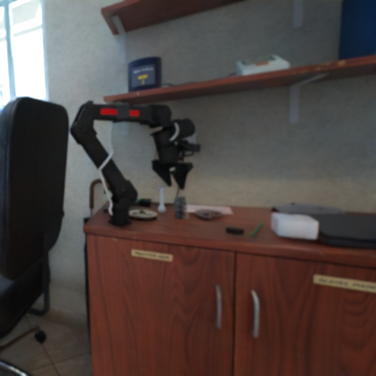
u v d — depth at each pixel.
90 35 1.229
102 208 1.106
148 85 0.973
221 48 0.990
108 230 0.850
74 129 0.834
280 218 0.680
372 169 0.833
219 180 1.039
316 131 0.887
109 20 1.022
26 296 0.955
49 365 1.218
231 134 1.004
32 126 0.784
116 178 0.852
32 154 0.806
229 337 0.715
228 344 0.718
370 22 0.692
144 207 1.077
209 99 1.026
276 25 0.907
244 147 0.988
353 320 0.589
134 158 1.192
